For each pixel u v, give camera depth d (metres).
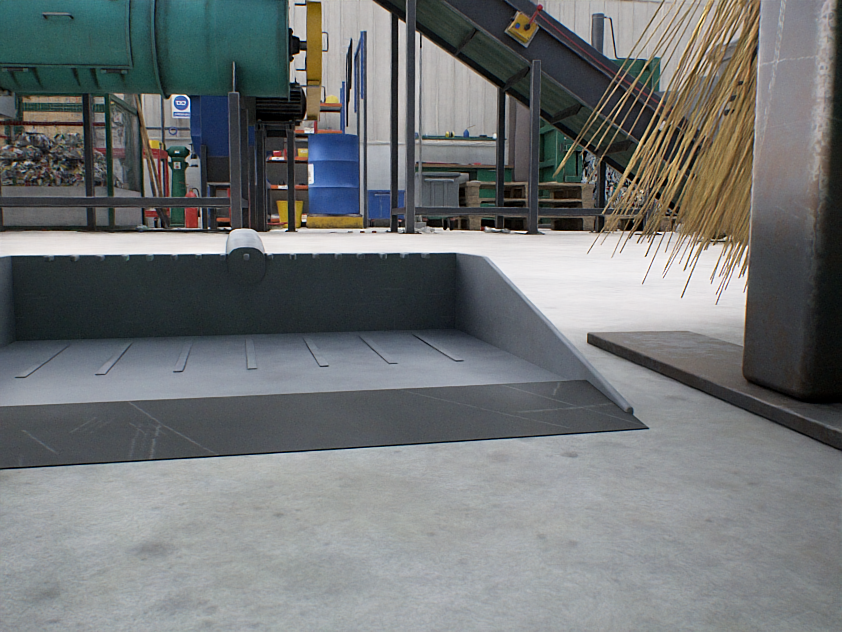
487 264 0.385
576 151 10.090
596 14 9.462
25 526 0.160
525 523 0.164
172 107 10.069
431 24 4.870
